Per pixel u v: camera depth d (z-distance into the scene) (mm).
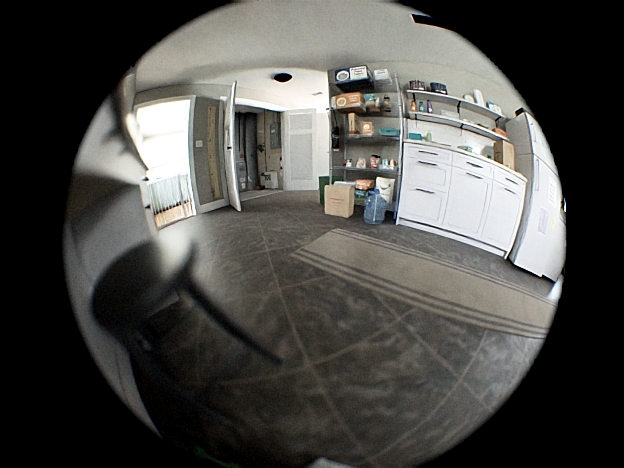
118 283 96
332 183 2094
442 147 906
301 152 3210
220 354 392
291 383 336
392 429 146
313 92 2423
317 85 2094
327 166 3612
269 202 2523
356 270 861
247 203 2560
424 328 469
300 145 3134
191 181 1864
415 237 1250
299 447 126
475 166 769
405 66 892
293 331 525
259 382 326
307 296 698
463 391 148
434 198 1171
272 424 195
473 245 1059
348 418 218
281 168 3606
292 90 2280
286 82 1909
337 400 280
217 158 2105
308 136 3037
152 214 625
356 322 555
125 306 71
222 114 1796
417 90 955
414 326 490
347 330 524
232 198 2273
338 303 654
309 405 267
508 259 728
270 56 1027
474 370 195
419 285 702
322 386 328
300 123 2893
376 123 1635
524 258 466
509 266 635
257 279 801
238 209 2068
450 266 811
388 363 374
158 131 2022
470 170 819
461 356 286
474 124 722
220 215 1972
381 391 285
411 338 444
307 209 2045
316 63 1317
